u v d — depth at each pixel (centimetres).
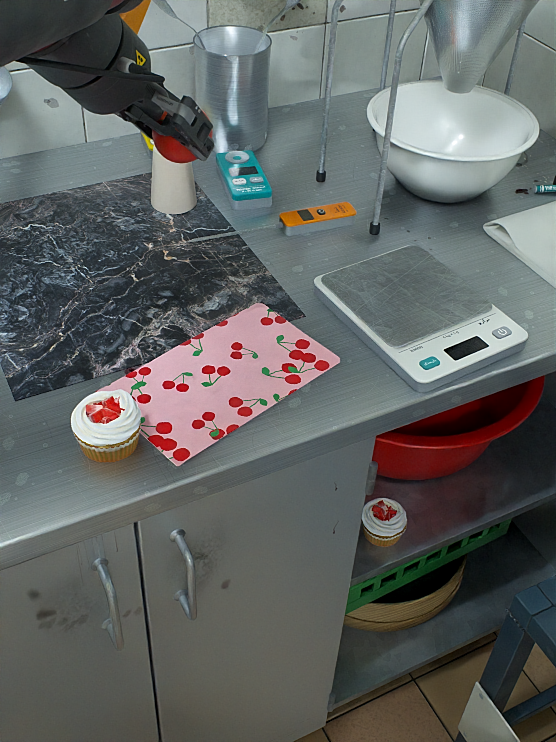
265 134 127.9
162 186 111.1
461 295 99.5
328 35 135.3
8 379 89.0
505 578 161.6
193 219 112.7
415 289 100.0
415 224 114.4
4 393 87.7
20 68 116.6
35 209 113.0
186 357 92.5
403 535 124.5
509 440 139.4
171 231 110.5
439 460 126.6
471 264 108.0
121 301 99.4
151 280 102.6
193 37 119.9
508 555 165.6
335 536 103.3
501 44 105.1
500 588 160.0
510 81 126.2
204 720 118.6
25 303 98.4
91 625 91.3
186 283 102.4
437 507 128.5
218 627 104.1
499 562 164.3
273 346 94.6
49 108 121.8
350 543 106.1
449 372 90.4
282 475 90.1
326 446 87.0
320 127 133.8
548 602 110.9
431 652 149.7
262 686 120.3
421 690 159.4
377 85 145.8
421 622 152.6
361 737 152.1
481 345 93.7
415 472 129.2
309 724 137.1
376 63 142.9
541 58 132.3
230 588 99.7
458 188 112.8
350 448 92.8
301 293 102.2
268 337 95.6
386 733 152.8
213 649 107.0
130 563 87.6
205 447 83.2
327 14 133.0
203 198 116.7
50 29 40.9
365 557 121.3
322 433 85.5
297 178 122.0
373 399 89.3
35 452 82.0
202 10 123.2
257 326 96.8
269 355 93.5
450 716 155.6
